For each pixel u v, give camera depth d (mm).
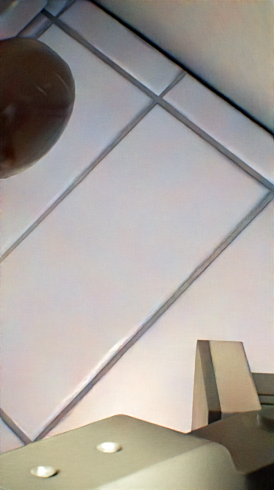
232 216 547
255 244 538
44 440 119
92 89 598
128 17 599
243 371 167
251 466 129
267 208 543
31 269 567
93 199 573
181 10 520
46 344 549
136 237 557
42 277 564
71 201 576
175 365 526
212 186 556
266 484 130
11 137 338
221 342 181
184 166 565
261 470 129
